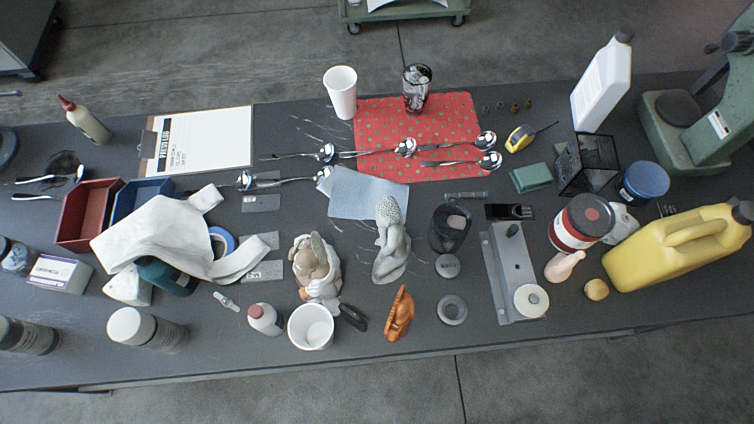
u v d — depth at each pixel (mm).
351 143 1114
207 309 910
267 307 789
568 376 1670
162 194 981
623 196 1005
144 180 1021
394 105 1171
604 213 879
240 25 2641
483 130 1132
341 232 994
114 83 2420
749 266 948
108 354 866
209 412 1615
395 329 810
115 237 902
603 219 872
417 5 2531
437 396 1640
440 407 1621
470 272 946
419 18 2660
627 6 2716
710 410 1604
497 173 1068
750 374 1663
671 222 765
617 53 951
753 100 838
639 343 1726
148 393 1647
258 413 1614
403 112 1159
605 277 939
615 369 1680
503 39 2568
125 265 727
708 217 754
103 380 842
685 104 1092
